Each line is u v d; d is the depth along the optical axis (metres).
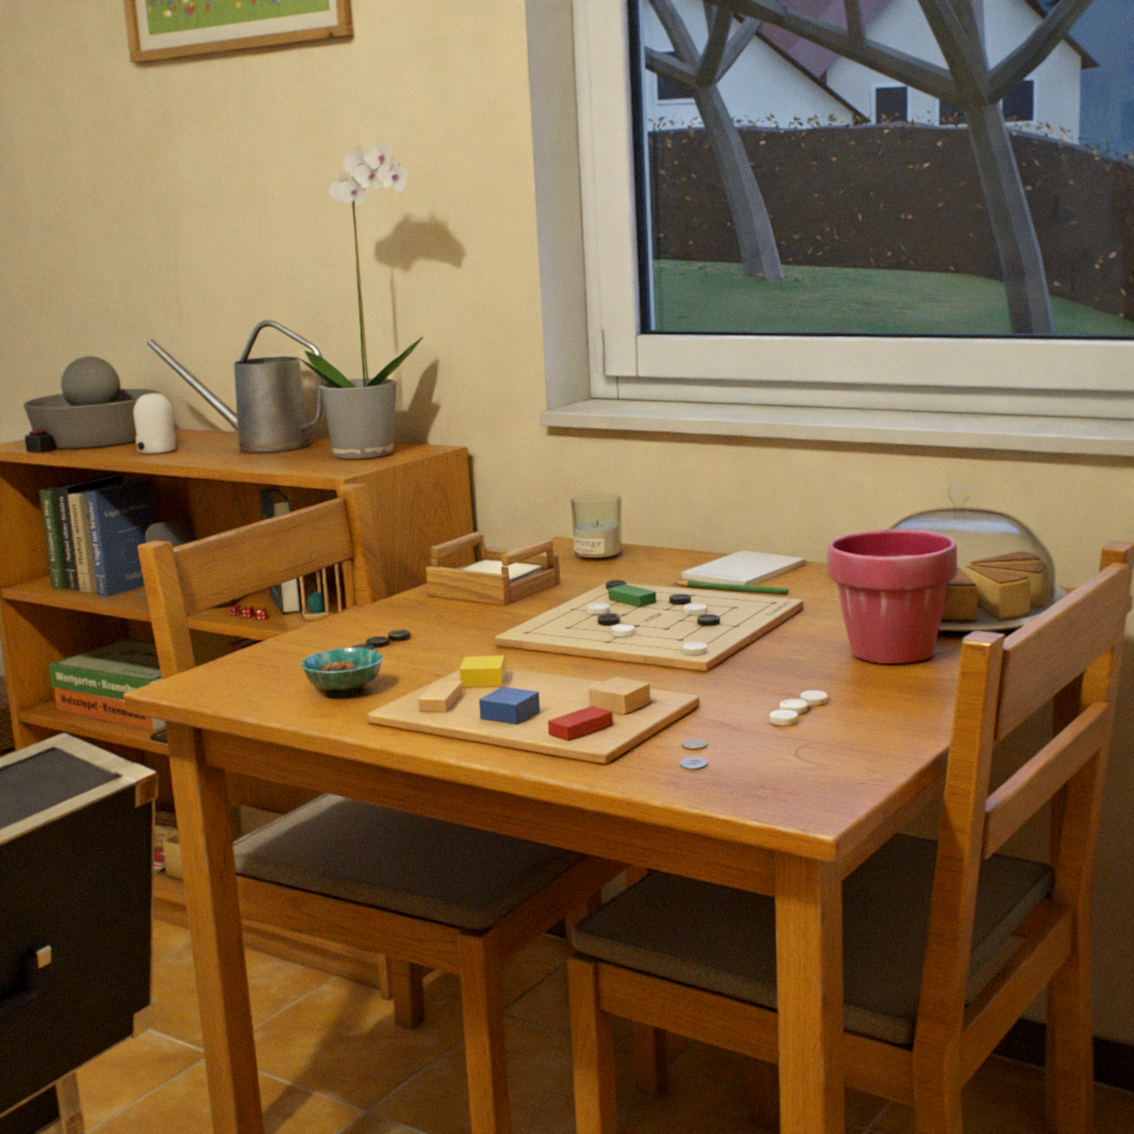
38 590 2.918
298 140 2.711
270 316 2.841
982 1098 2.238
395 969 2.490
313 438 2.801
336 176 2.682
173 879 2.913
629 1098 2.284
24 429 3.311
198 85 2.814
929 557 1.706
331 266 2.733
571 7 2.496
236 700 1.760
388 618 2.063
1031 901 1.820
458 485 2.617
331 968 2.687
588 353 2.625
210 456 2.666
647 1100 2.277
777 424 2.288
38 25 3.012
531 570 2.166
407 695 1.707
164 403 2.712
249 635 2.592
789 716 1.593
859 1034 1.605
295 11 2.641
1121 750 2.133
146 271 2.996
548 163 2.484
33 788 1.261
